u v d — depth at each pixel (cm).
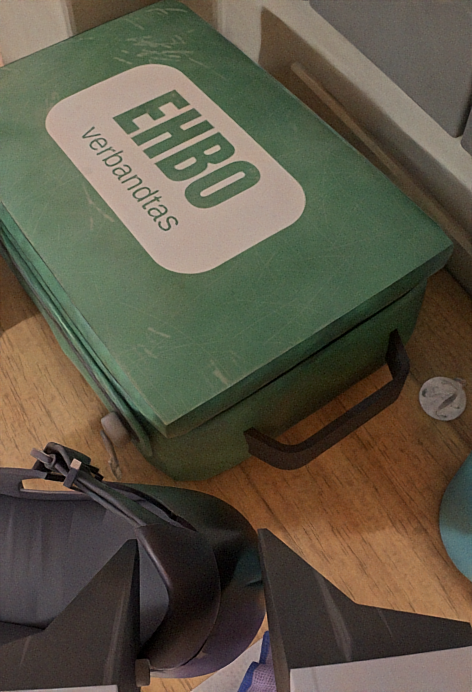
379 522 35.8
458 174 39.0
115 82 39.4
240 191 35.3
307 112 38.6
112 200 34.9
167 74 39.8
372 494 36.5
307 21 44.9
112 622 15.2
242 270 32.9
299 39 46.7
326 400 37.7
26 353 40.5
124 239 33.7
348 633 14.3
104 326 31.5
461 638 13.9
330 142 37.2
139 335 31.1
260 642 32.7
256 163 36.3
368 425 38.4
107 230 34.0
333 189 35.5
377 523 35.7
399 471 37.1
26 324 41.5
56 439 37.9
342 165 36.4
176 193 35.2
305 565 17.2
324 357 33.5
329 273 32.9
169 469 35.1
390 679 12.9
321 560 34.8
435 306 42.3
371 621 14.6
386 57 36.7
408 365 35.1
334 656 13.7
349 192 35.4
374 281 32.9
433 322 41.8
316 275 32.8
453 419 38.6
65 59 40.6
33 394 39.2
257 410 32.8
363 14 36.7
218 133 37.3
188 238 33.8
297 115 38.2
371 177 36.0
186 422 29.7
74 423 38.4
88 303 32.1
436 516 35.9
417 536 35.4
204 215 34.5
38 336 41.1
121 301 32.0
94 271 32.8
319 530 35.6
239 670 32.1
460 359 40.5
